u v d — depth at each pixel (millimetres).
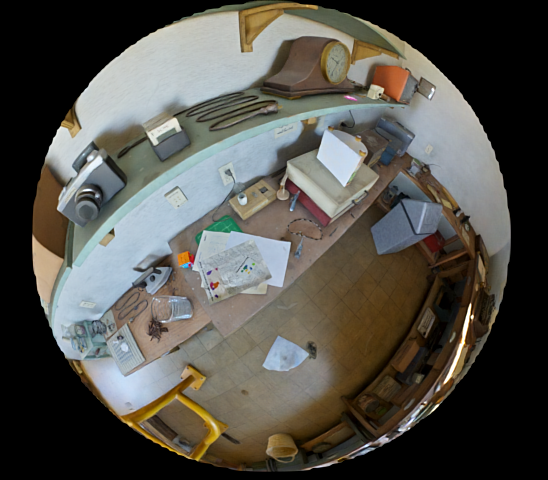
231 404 896
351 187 583
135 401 656
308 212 760
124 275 592
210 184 645
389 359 1025
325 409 847
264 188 750
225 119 239
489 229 559
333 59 221
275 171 901
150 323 600
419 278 1385
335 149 526
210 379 1015
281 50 287
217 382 1005
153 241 623
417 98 699
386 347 1094
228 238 698
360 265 1494
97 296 483
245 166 707
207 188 650
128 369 437
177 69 201
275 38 229
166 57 145
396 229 1215
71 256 146
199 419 748
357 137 475
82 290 374
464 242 789
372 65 474
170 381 946
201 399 893
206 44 170
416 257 1505
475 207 732
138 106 218
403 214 1105
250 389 988
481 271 513
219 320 548
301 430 721
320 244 686
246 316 558
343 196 560
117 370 837
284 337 1219
